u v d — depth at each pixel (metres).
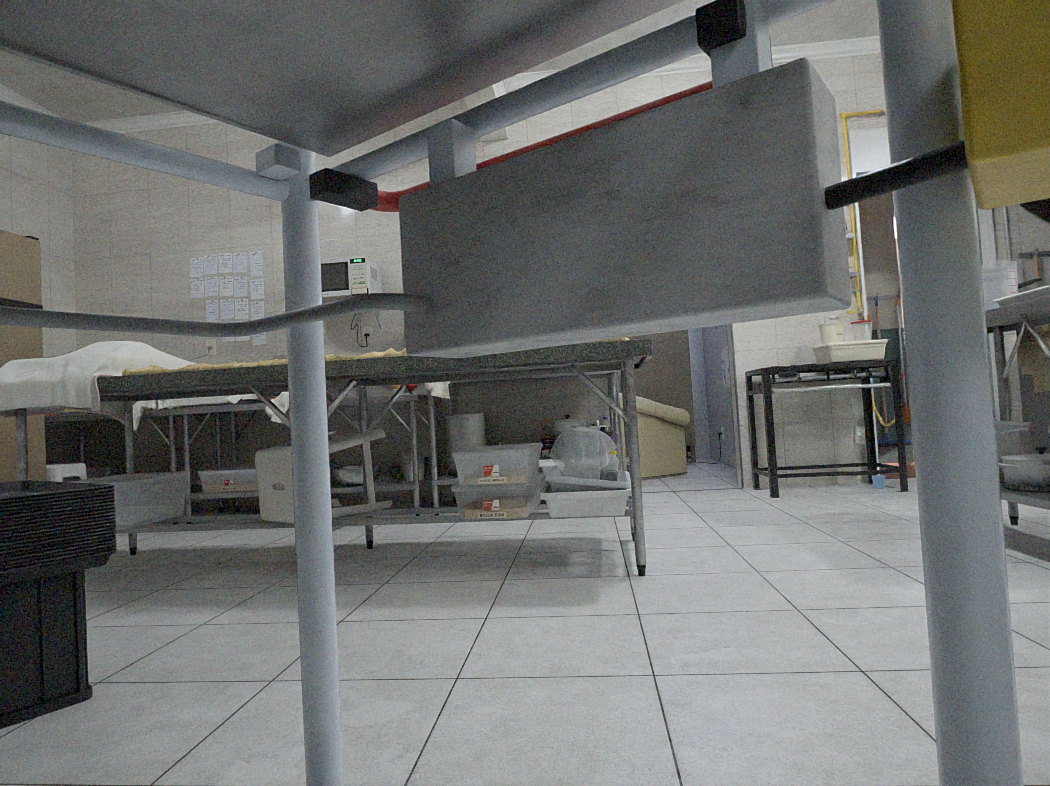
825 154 0.394
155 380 2.585
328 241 4.962
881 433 5.692
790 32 4.434
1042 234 4.444
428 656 1.695
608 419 4.700
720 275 0.407
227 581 2.656
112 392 2.686
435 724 1.316
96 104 4.864
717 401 6.608
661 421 5.594
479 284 0.524
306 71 0.551
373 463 4.865
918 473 0.379
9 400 2.659
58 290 4.998
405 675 1.577
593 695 1.409
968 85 0.281
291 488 2.678
